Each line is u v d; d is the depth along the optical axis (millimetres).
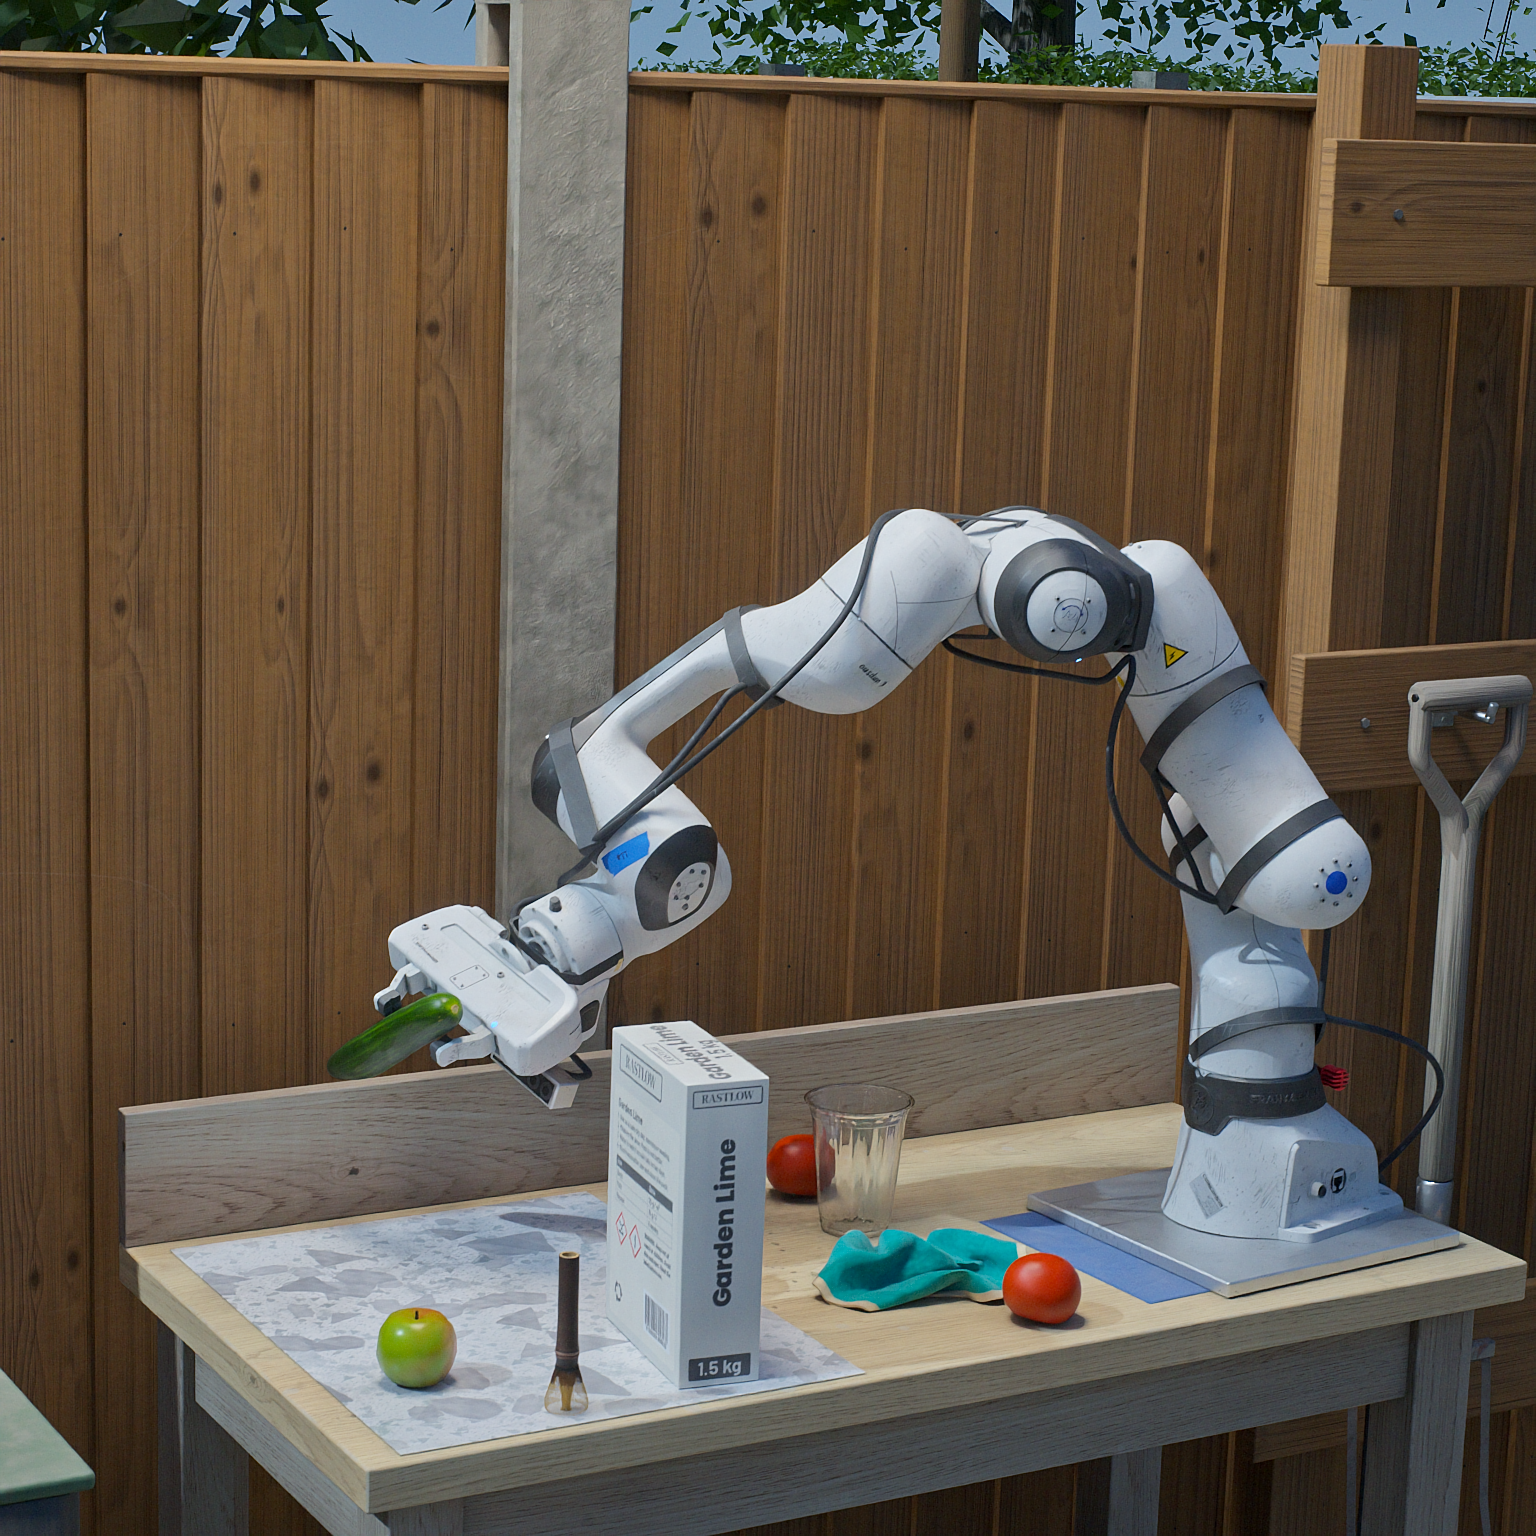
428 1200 3089
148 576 2960
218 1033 3067
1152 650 2910
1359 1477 3854
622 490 3167
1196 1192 3050
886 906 3394
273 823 3062
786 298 3209
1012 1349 2784
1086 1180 3225
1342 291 3364
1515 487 3693
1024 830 3467
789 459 3243
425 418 3054
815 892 3353
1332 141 3291
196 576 2987
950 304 3308
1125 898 3534
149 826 3003
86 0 4763
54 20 5242
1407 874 3725
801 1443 2738
